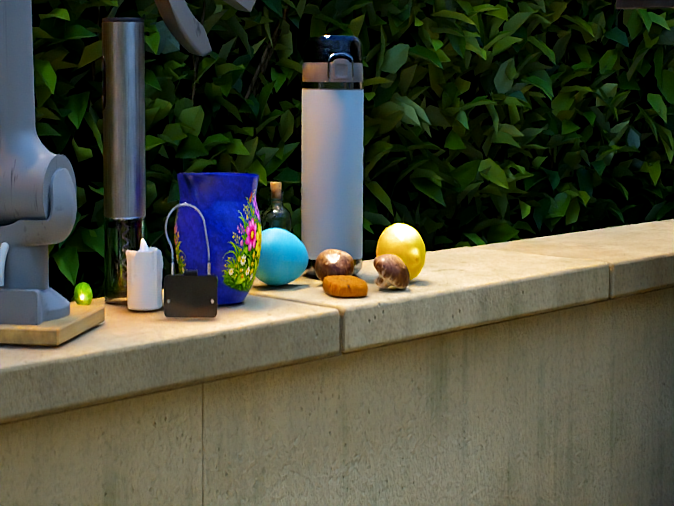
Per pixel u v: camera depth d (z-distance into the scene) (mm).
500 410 1868
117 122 1590
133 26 1586
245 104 2154
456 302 1741
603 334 2037
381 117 2330
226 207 1574
